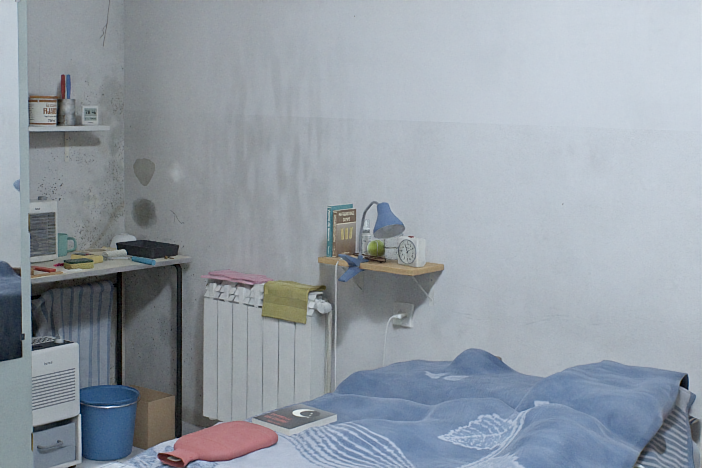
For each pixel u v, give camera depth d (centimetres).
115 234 475.7
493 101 358.7
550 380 310.7
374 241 383.7
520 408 309.3
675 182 322.6
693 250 320.8
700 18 314.2
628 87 329.4
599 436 281.0
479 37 360.1
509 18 352.6
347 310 404.3
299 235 416.0
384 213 357.9
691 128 318.3
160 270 466.7
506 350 363.2
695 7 314.8
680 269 323.8
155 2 455.4
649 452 291.2
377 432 292.8
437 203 375.6
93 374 462.1
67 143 451.4
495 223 361.9
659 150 324.9
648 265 329.9
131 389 450.5
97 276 470.1
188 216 453.3
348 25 393.5
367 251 384.7
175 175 456.1
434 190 376.0
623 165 332.3
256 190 428.1
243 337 421.5
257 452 287.0
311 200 410.9
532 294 355.4
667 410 300.7
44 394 410.3
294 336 405.1
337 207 387.0
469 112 364.8
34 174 441.0
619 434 289.1
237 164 433.4
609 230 336.9
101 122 464.5
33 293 445.7
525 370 359.3
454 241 372.5
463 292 371.9
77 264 409.9
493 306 364.9
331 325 399.9
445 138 371.5
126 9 467.0
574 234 344.3
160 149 460.7
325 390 409.8
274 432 295.6
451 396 330.3
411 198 382.3
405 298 387.3
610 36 331.6
